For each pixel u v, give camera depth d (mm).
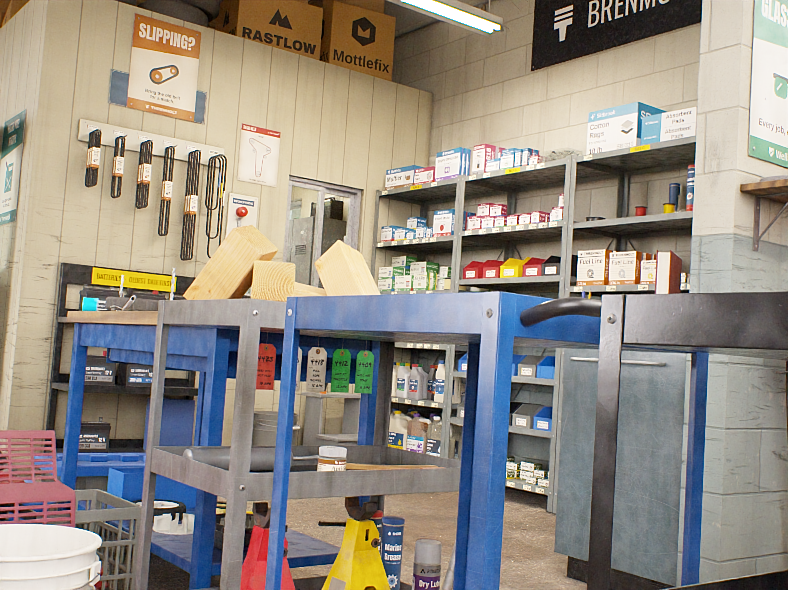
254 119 5789
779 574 1225
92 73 5170
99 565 1754
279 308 1839
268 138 5842
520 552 3736
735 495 2845
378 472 1982
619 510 3166
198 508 2350
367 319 1370
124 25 5286
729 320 897
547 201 5654
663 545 3011
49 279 5010
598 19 5452
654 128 4535
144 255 5339
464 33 6454
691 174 4353
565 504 3362
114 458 3837
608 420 1000
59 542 1875
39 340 4974
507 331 1150
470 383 1808
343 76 6204
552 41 5742
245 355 1788
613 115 4761
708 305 917
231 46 5698
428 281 5874
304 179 6047
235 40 5716
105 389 4826
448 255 6365
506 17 6117
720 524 2798
